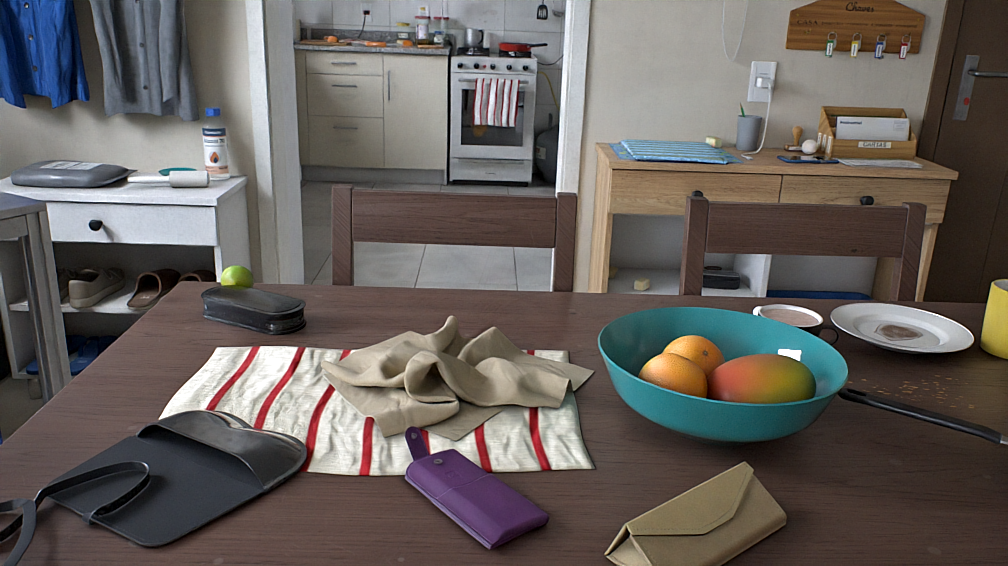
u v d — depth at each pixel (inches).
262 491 30.21
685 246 55.61
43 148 101.16
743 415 31.66
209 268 105.57
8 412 96.64
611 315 49.34
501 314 48.83
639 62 99.24
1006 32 99.00
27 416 95.91
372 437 34.57
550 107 238.54
